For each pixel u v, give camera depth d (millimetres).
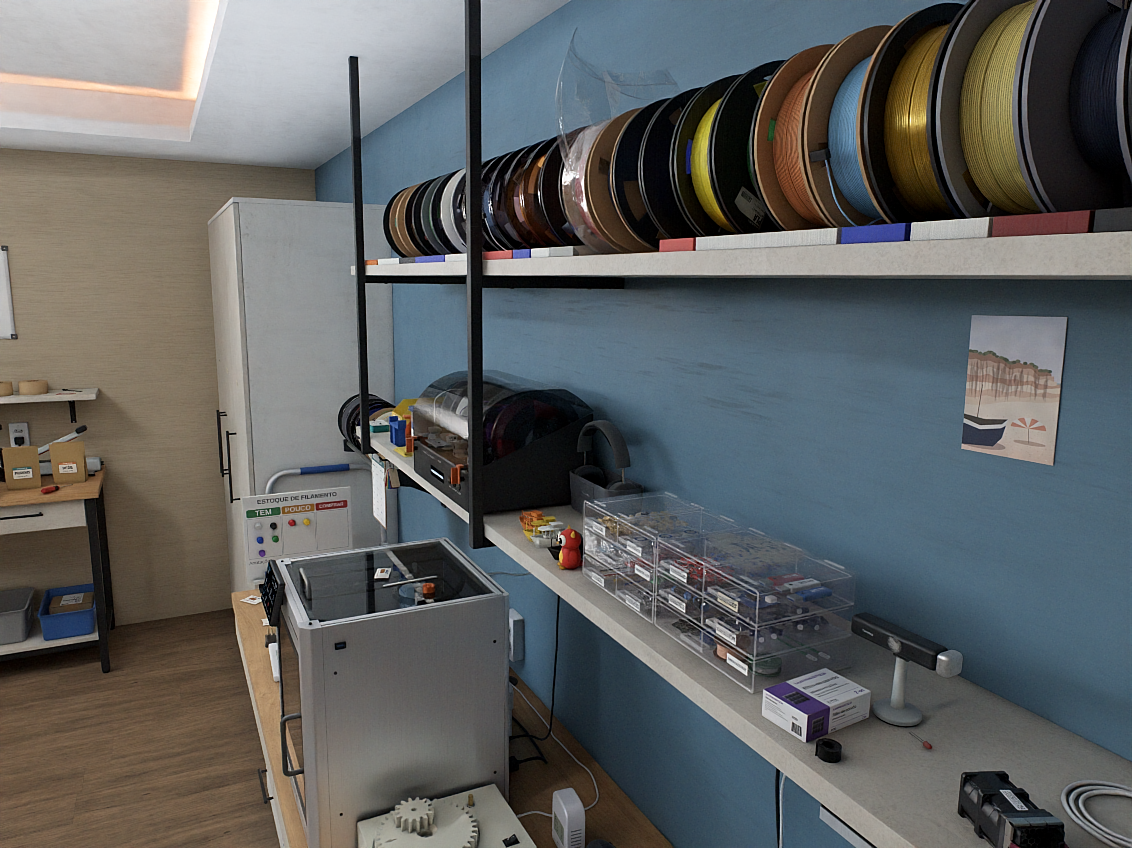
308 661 1401
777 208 817
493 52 2049
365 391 2266
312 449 3046
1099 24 562
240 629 2446
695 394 1371
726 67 1240
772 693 833
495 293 2148
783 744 795
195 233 4142
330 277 2972
